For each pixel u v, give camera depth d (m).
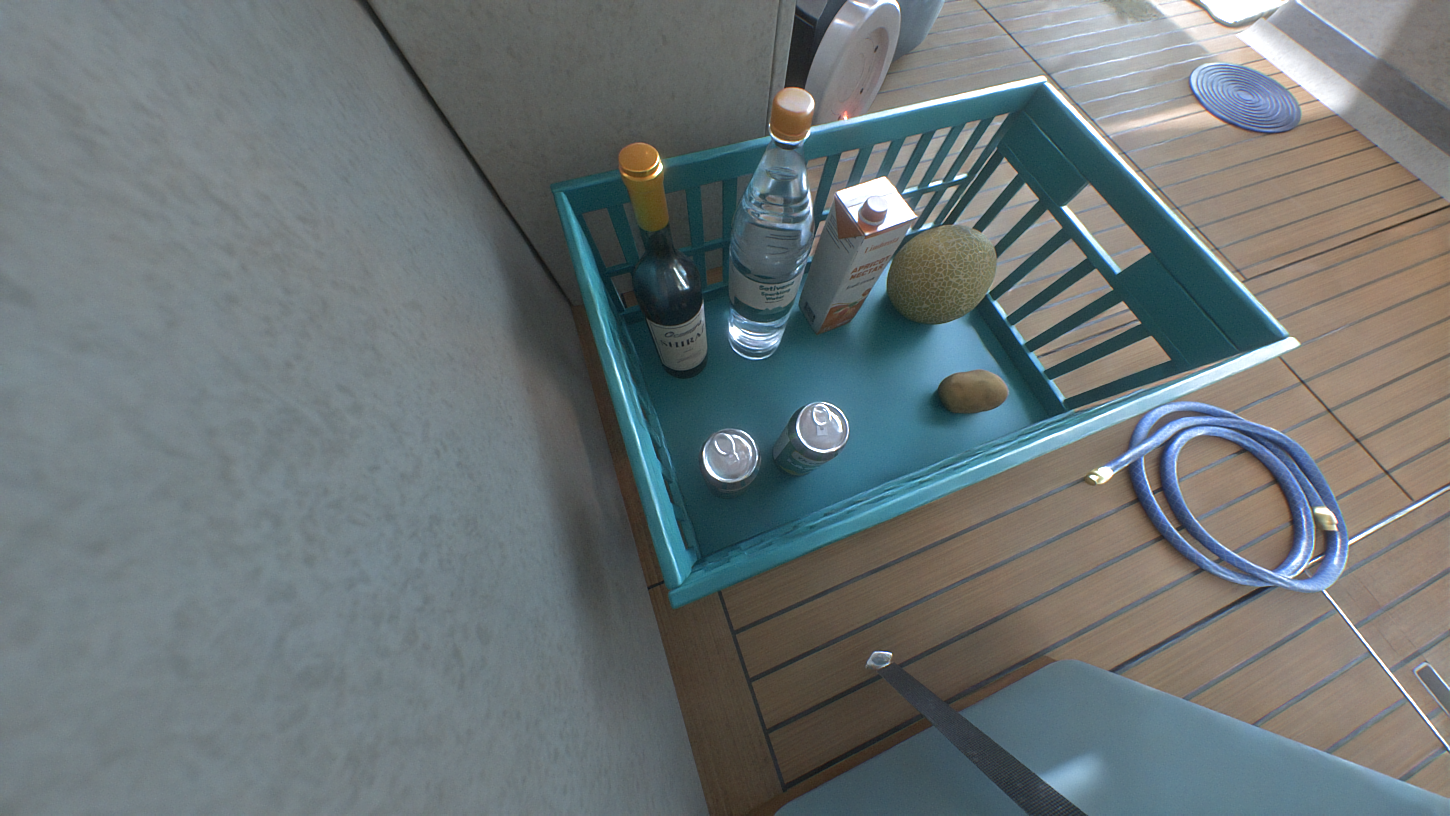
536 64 0.289
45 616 0.060
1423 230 0.695
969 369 0.539
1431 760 0.415
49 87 0.081
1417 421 0.558
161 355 0.084
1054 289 0.462
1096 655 0.434
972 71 0.794
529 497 0.231
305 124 0.152
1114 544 0.478
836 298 0.459
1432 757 0.416
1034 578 0.460
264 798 0.076
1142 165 0.720
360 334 0.143
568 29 0.277
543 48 0.282
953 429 0.507
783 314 0.426
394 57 0.257
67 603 0.062
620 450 0.488
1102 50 0.842
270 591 0.089
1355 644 0.451
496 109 0.305
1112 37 0.861
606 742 0.220
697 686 0.406
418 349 0.174
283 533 0.096
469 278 0.253
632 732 0.261
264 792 0.077
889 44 0.586
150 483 0.076
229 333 0.099
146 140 0.096
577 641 0.228
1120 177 0.365
